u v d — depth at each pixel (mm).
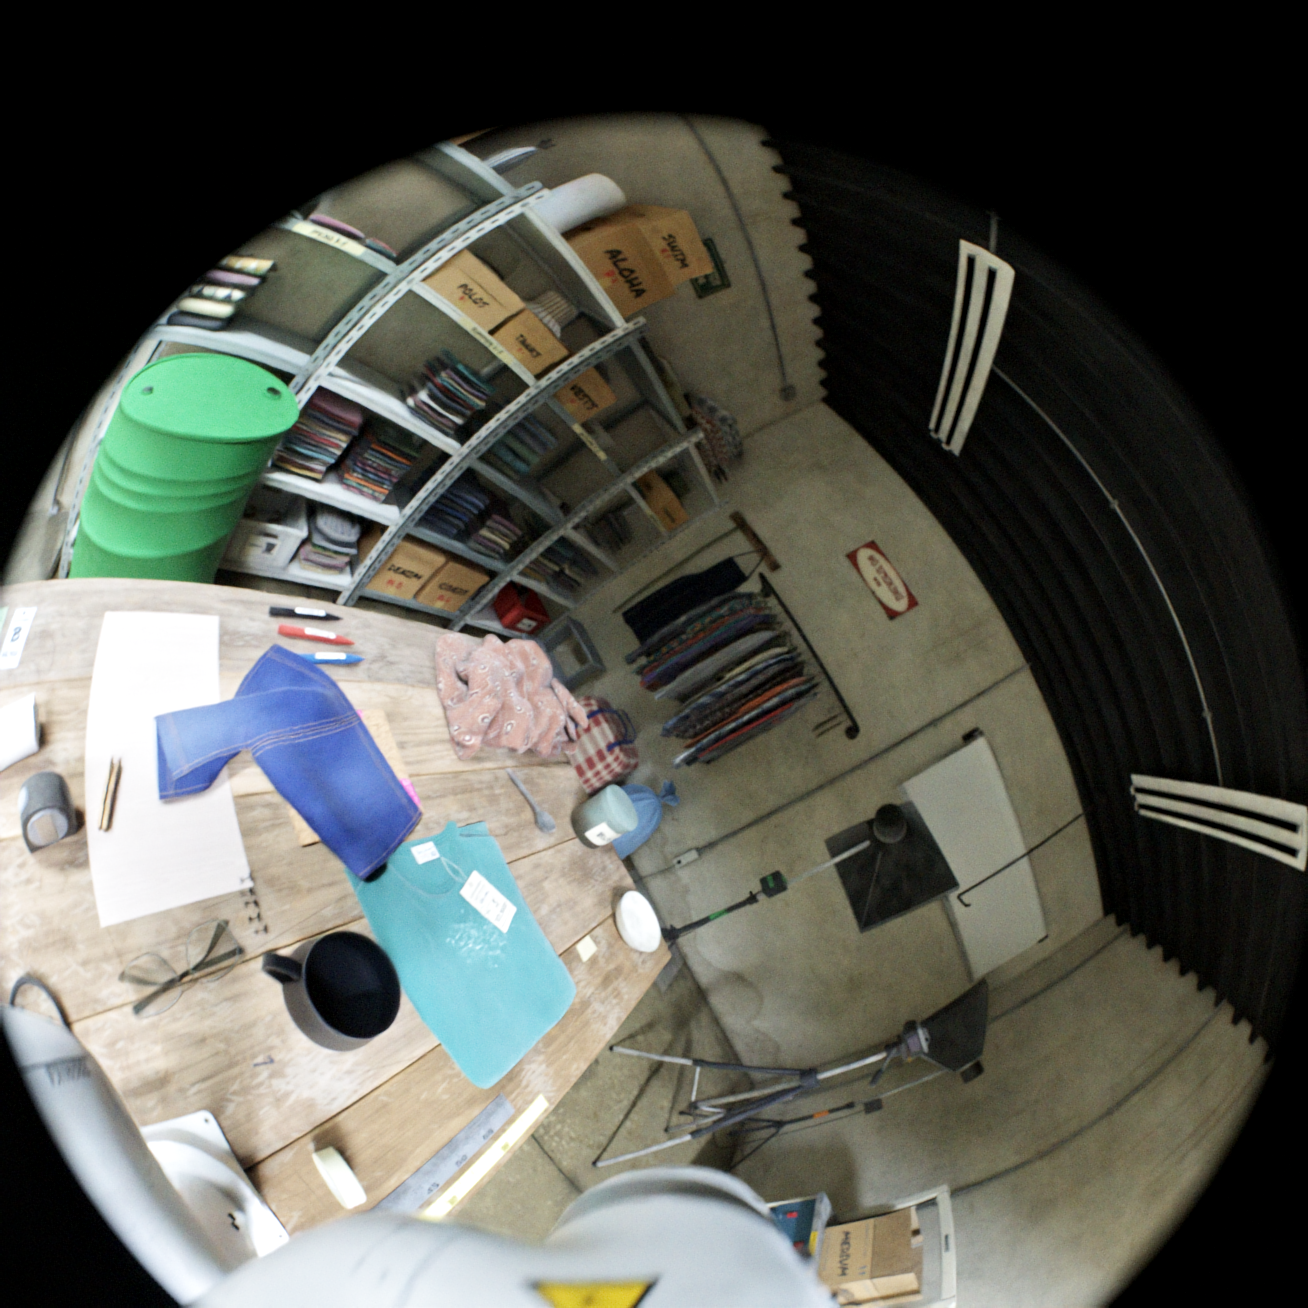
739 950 2664
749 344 1378
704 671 2012
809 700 1997
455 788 602
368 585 1563
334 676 471
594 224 431
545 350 897
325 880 361
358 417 814
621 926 760
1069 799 1746
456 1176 296
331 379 568
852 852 1533
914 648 2063
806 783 2403
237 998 222
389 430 1018
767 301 1046
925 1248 751
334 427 779
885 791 2233
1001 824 1859
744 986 2676
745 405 1893
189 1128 109
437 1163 289
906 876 1438
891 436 1668
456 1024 401
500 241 460
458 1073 380
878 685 2177
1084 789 1669
